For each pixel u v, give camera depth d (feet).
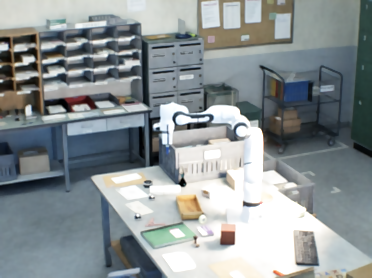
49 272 17.519
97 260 18.151
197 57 23.554
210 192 15.787
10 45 21.175
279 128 25.943
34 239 19.271
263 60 26.232
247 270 12.696
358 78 25.232
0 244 18.952
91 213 20.937
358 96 25.391
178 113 13.627
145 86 23.494
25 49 21.175
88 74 22.895
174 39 23.113
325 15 26.751
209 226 14.490
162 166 17.528
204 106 24.740
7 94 22.513
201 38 23.372
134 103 23.331
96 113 22.188
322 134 27.964
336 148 26.362
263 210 14.553
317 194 22.209
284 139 27.399
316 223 14.568
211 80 25.584
